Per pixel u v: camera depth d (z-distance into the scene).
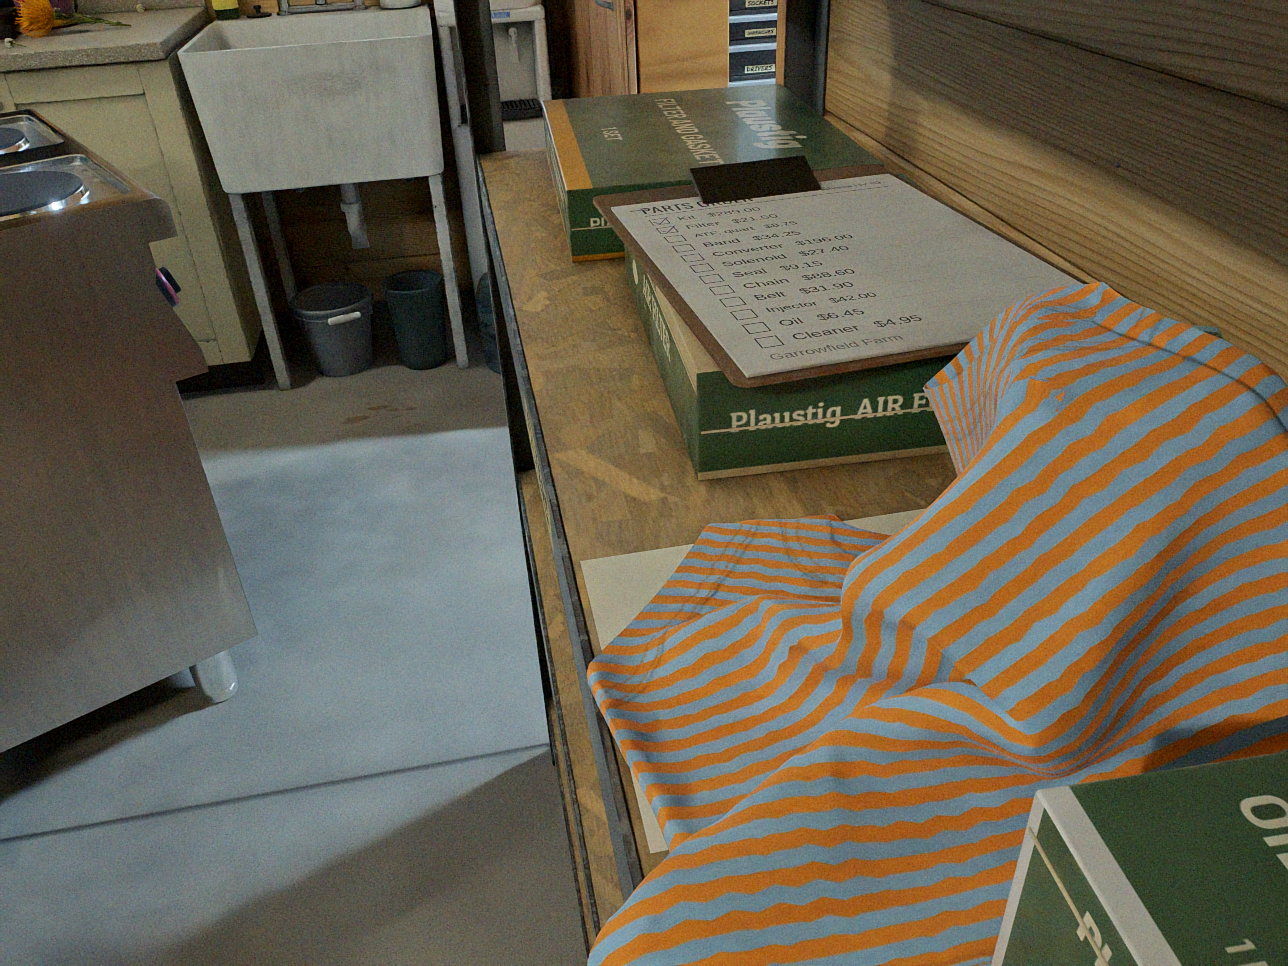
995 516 0.330
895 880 0.323
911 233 0.642
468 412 2.622
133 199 1.342
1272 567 0.328
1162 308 0.625
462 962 1.331
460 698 1.744
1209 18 0.553
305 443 2.518
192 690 1.786
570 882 1.428
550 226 0.897
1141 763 0.352
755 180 0.726
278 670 1.821
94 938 1.380
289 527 2.207
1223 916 0.194
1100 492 0.323
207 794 1.586
